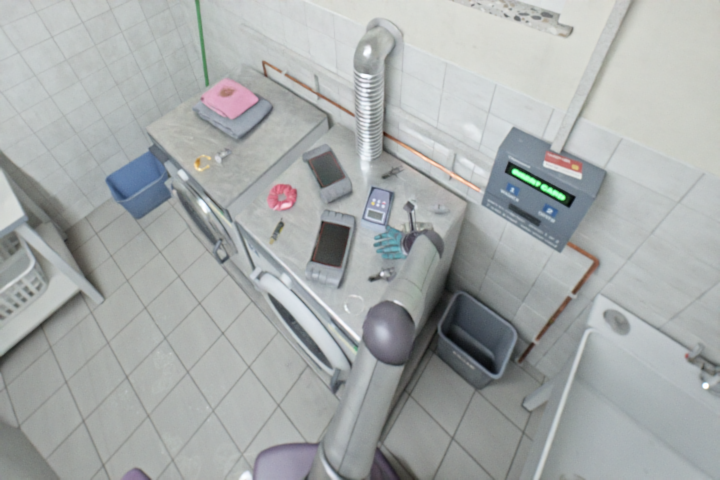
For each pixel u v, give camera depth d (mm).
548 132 1094
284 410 1738
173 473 1613
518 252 1449
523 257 1446
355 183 1505
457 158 1414
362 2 1348
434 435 1641
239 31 2011
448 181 1519
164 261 2283
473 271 1726
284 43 1836
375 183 1498
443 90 1288
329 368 1466
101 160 2480
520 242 1413
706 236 940
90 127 2341
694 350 1048
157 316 2064
